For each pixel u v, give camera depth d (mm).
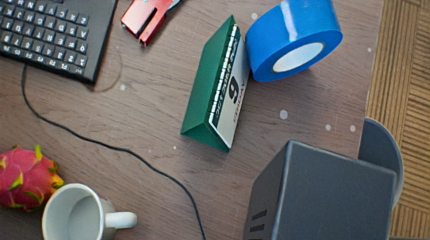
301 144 360
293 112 665
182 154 650
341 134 658
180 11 697
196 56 682
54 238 556
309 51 638
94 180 642
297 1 551
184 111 664
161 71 676
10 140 653
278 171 379
